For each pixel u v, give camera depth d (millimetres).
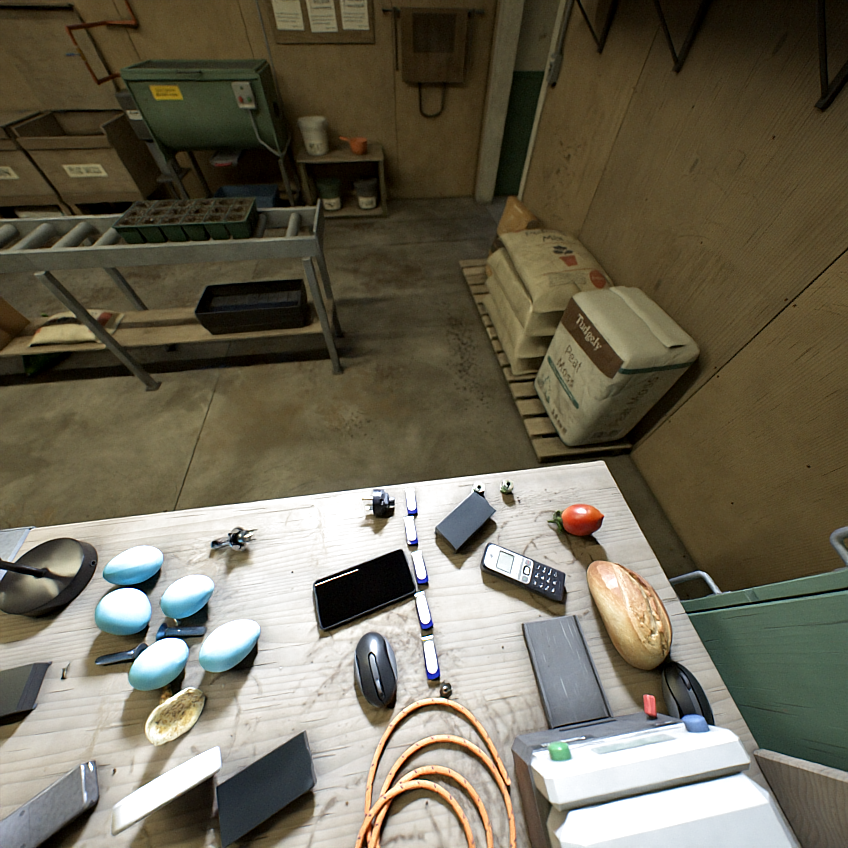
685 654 498
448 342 2249
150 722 410
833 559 933
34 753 426
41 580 521
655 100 1346
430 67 2898
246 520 616
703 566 1348
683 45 1186
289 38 2709
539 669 476
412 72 2904
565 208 2050
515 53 2798
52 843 382
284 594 542
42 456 1669
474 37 2851
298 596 540
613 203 1639
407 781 410
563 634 502
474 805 403
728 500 1216
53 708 453
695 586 1335
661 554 1410
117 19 2528
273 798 388
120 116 2784
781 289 989
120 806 340
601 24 1595
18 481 1584
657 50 1314
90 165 2737
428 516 625
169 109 2472
